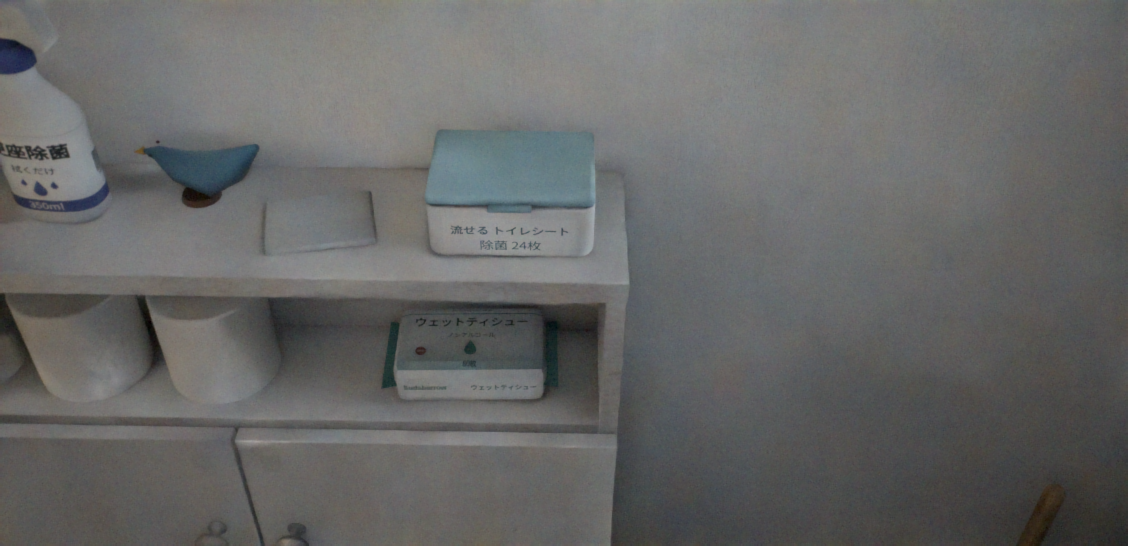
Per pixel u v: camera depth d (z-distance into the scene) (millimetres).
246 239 953
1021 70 974
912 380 1246
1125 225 1090
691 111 1009
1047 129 1016
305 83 996
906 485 1375
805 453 1336
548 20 949
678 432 1314
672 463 1353
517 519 1134
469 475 1087
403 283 915
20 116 895
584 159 936
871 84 987
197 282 918
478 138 960
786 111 1007
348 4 942
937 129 1018
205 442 1059
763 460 1346
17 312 1010
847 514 1417
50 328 1010
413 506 1122
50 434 1061
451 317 1105
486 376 1055
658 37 958
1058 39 953
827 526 1435
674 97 999
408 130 1028
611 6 939
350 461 1075
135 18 954
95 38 968
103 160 1057
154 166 1039
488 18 949
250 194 1005
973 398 1265
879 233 1102
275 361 1103
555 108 1009
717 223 1097
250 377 1072
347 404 1080
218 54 977
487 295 922
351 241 942
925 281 1145
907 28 948
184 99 1009
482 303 1147
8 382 1100
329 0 940
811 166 1048
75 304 1018
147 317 1169
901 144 1030
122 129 1033
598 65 978
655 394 1269
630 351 1222
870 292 1156
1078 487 1372
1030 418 1286
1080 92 988
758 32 953
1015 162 1041
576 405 1082
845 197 1073
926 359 1223
